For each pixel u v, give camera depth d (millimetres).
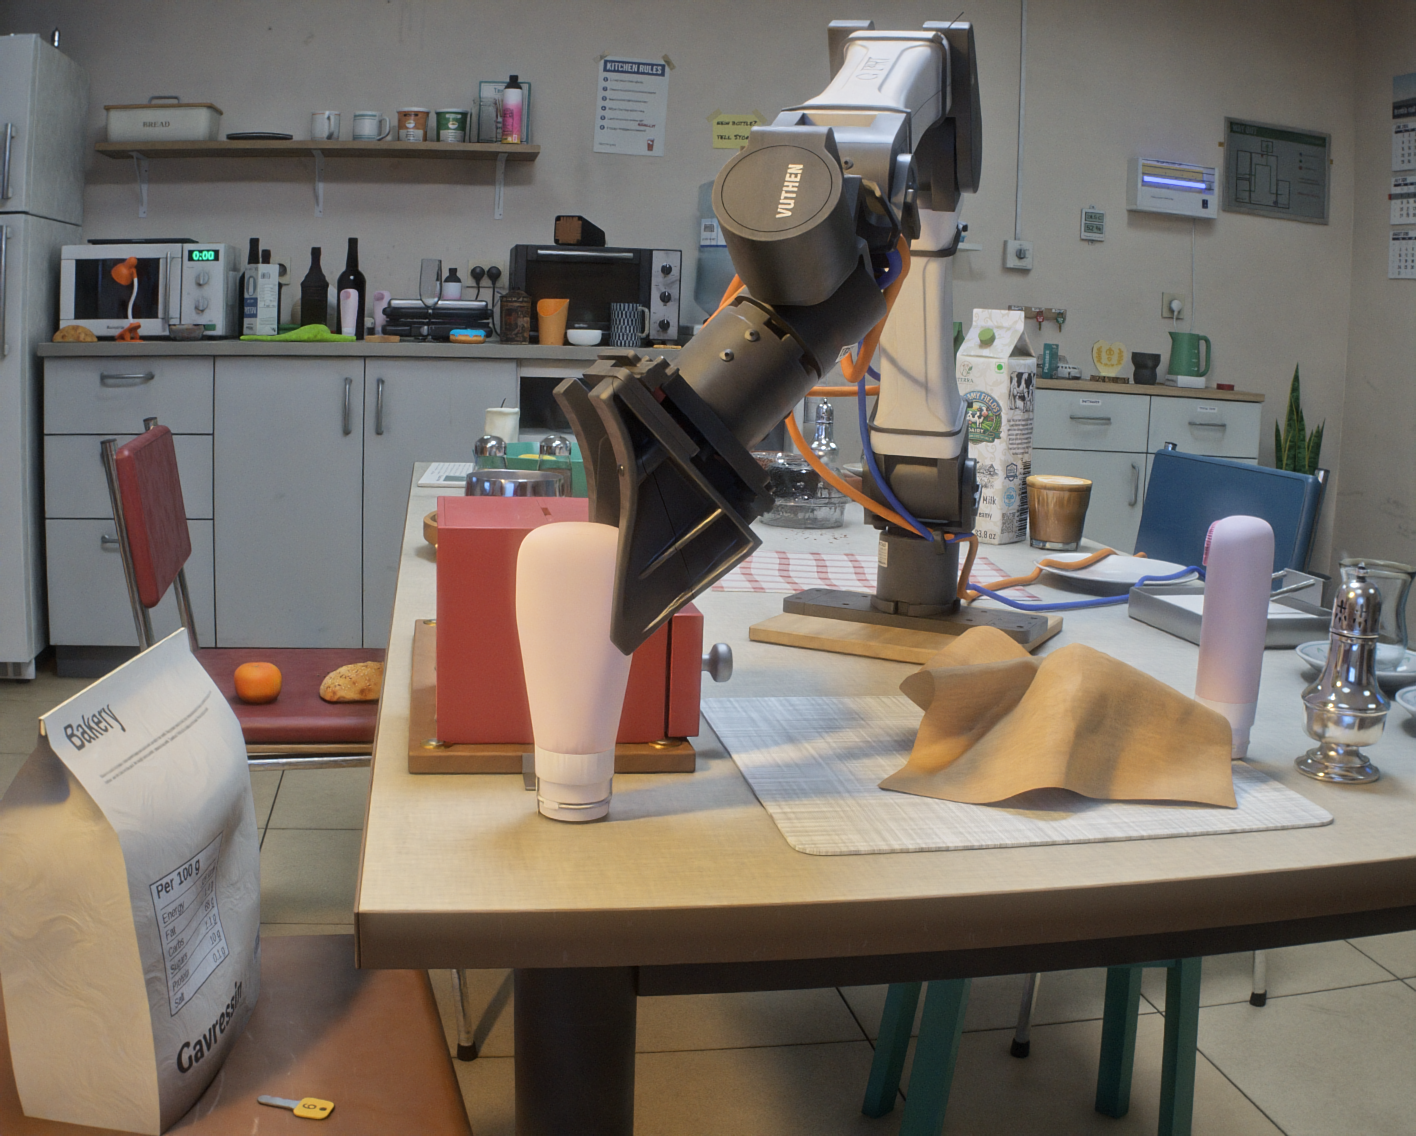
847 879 632
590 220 4292
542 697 680
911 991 1745
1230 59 4545
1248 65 4560
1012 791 720
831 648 1075
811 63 4318
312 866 2556
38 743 779
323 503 3722
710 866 643
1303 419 4562
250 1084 904
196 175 4061
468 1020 1889
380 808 696
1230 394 4316
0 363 3411
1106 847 678
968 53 874
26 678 3627
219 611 3722
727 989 702
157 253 3675
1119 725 746
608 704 682
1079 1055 1957
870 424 1063
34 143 3392
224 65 4014
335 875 2522
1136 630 1199
